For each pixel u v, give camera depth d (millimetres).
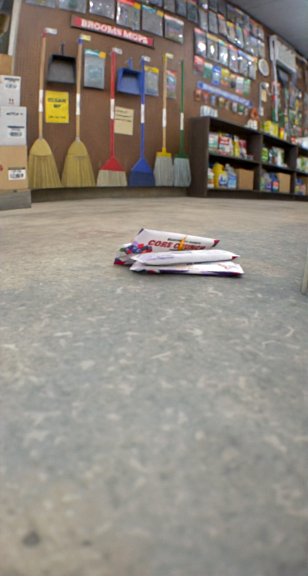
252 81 3489
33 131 2116
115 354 212
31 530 85
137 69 2479
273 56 3444
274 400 162
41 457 121
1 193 1557
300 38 3565
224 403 162
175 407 160
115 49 2279
